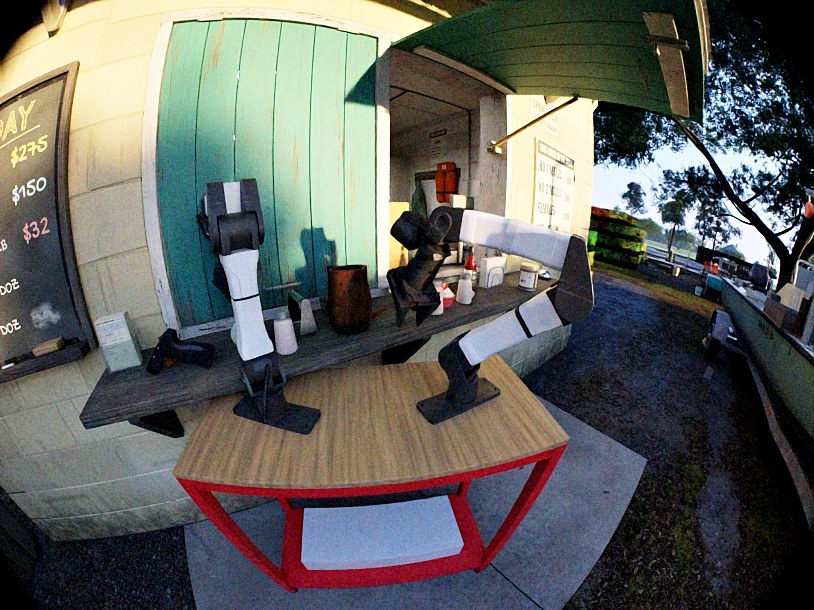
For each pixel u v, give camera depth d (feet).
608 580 1.932
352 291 2.310
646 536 2.302
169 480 2.497
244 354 1.491
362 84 2.441
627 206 141.915
